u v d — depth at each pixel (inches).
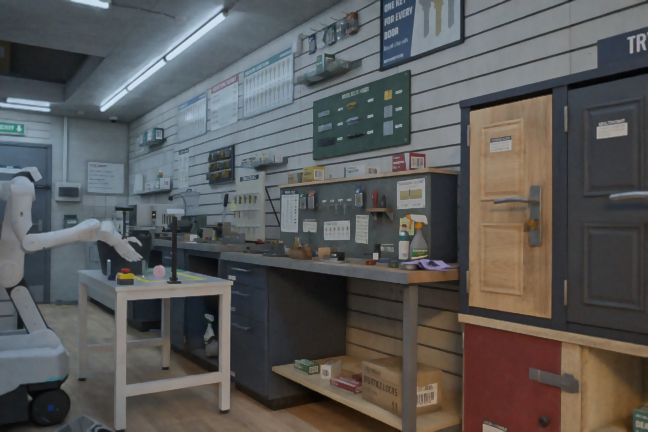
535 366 70.75
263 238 146.21
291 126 152.44
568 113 67.18
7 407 102.51
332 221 122.16
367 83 123.40
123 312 104.54
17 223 102.79
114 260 124.99
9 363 103.81
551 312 68.85
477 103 78.68
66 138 277.12
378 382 91.57
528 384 71.57
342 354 127.95
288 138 153.73
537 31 88.04
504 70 93.37
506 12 93.09
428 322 107.53
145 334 198.94
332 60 133.45
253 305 121.29
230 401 124.12
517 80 91.13
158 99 239.41
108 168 289.43
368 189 111.77
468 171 80.27
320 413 116.72
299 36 149.55
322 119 138.34
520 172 72.66
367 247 111.79
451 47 103.44
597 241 63.76
